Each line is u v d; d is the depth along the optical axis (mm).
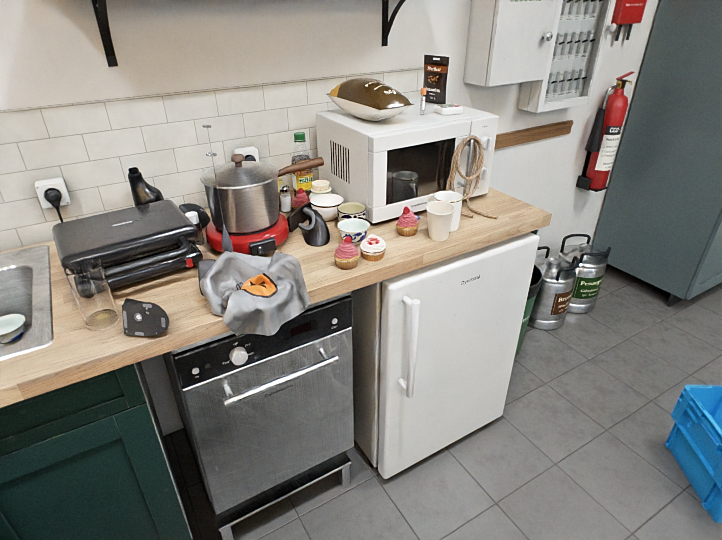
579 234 2530
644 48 2335
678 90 2253
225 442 1224
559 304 2326
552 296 2301
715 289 2717
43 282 1140
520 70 1793
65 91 1215
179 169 1439
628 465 1724
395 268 1214
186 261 1157
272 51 1435
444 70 1527
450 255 1302
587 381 2094
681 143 2303
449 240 1314
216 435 1197
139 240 1082
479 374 1645
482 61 1739
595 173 2434
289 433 1336
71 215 1342
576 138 2371
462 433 1770
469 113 1472
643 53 2348
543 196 2441
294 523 1550
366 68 1618
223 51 1365
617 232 2718
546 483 1665
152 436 1103
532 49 1777
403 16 1604
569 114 2264
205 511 1589
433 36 1697
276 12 1392
